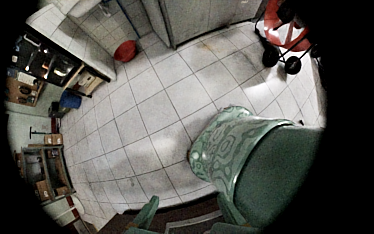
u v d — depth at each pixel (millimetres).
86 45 621
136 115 819
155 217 431
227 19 650
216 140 289
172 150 676
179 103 749
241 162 141
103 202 677
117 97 923
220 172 187
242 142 170
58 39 321
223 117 412
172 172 632
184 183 587
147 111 801
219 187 173
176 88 785
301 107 403
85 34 641
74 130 1035
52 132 1163
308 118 344
